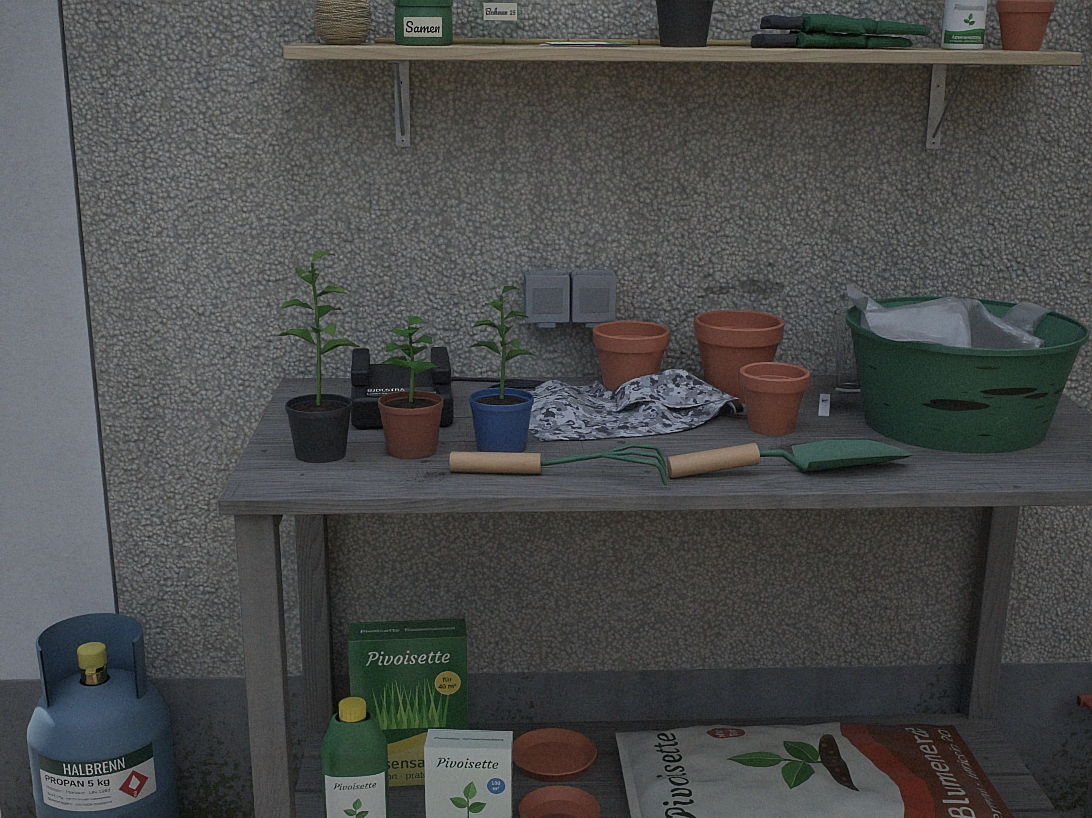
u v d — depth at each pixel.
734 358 2.040
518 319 2.198
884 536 2.346
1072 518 2.355
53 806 2.116
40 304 2.150
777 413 1.899
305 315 2.178
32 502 2.248
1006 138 2.150
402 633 2.120
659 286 2.193
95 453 2.229
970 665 2.383
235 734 2.393
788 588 2.367
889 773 2.092
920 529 2.346
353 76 2.070
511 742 1.930
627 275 2.185
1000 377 1.786
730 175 2.145
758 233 2.175
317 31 1.955
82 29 2.029
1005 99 2.131
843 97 2.117
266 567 1.703
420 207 2.135
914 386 1.834
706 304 2.206
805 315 2.220
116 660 2.242
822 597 2.375
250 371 2.201
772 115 2.120
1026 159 2.161
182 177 2.102
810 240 2.183
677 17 1.936
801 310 2.217
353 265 2.157
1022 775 2.233
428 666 2.119
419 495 1.672
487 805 1.940
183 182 2.104
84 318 2.160
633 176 2.138
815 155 2.142
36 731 2.114
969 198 2.176
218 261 2.144
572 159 2.125
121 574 2.295
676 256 2.180
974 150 2.153
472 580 2.331
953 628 2.407
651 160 2.132
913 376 1.828
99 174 2.094
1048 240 2.203
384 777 1.941
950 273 2.211
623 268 2.181
